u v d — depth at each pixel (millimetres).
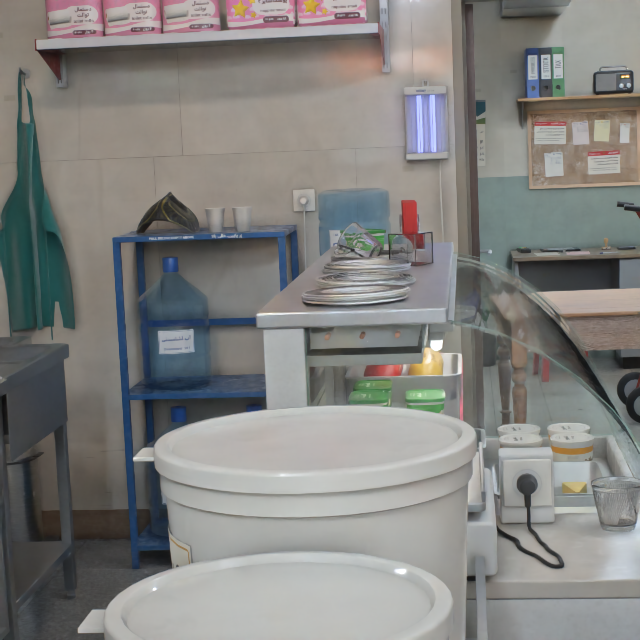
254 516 1144
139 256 5538
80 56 5504
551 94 9215
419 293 2780
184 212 5268
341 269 3212
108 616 987
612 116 9474
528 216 9625
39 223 5594
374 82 5408
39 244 5606
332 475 1127
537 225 9627
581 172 9541
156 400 5653
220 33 5082
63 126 5546
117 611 995
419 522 1170
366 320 2560
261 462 1194
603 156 9512
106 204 5570
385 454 1204
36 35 5510
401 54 5385
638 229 9565
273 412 1389
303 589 1045
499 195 9626
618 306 6271
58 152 5561
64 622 4757
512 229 9647
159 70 5481
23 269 5592
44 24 5502
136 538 5306
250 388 5263
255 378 5478
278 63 5434
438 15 5353
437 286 2892
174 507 1217
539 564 2275
